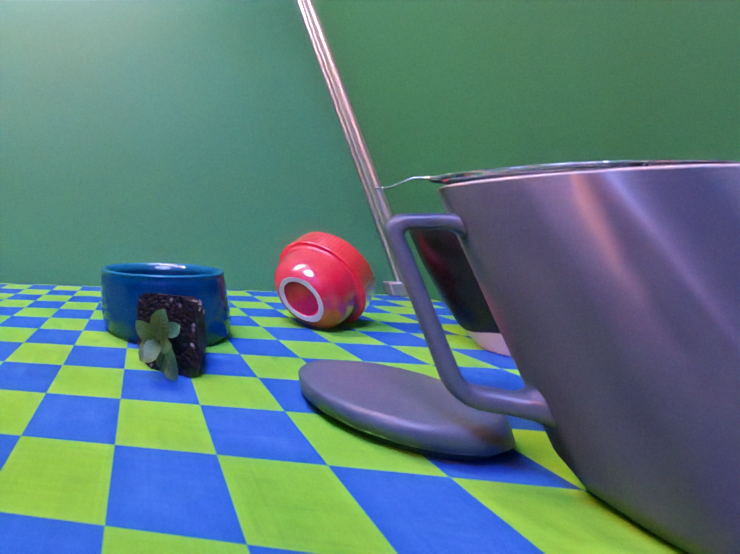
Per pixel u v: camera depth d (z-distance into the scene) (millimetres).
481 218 141
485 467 131
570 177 120
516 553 96
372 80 546
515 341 132
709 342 95
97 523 105
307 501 114
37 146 679
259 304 420
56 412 169
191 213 580
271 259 533
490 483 123
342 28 615
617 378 105
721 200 102
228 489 119
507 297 133
